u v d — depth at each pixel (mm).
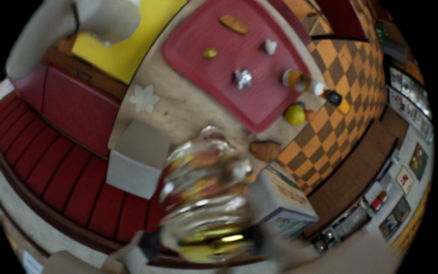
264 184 866
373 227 1071
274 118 432
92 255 386
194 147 149
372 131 1512
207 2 212
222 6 233
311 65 347
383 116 1522
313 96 418
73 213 412
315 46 882
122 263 53
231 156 90
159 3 247
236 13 248
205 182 97
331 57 938
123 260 54
